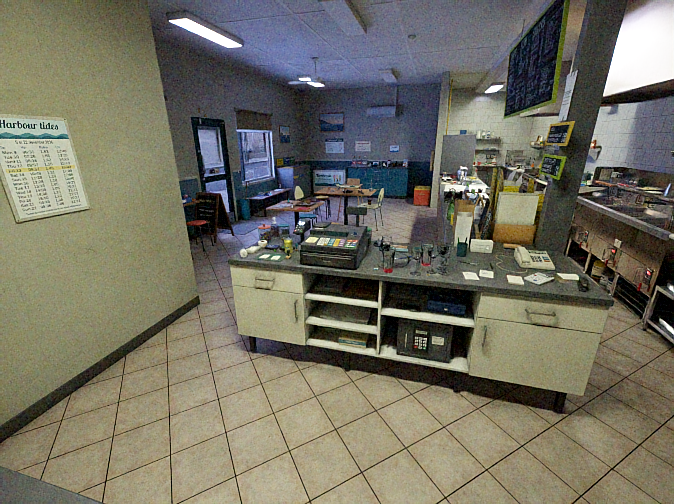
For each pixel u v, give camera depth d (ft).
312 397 7.349
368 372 8.108
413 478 5.599
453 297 7.203
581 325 6.003
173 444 6.268
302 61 20.286
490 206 10.256
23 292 6.525
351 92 31.104
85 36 7.252
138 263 9.020
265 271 7.633
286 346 9.153
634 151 15.192
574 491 5.410
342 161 33.467
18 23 6.133
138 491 5.457
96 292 7.945
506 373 6.727
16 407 6.600
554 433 6.440
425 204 27.896
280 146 29.164
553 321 6.121
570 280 6.451
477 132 32.486
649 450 6.116
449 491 5.397
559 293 5.919
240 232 20.430
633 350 8.917
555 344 6.249
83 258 7.578
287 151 30.649
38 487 0.733
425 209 26.676
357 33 14.205
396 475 5.649
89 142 7.495
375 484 5.507
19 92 6.212
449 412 6.921
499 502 5.241
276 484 5.522
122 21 8.041
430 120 29.945
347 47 17.295
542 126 28.342
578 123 7.185
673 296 8.759
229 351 8.966
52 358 7.141
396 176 30.729
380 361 8.503
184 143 17.952
